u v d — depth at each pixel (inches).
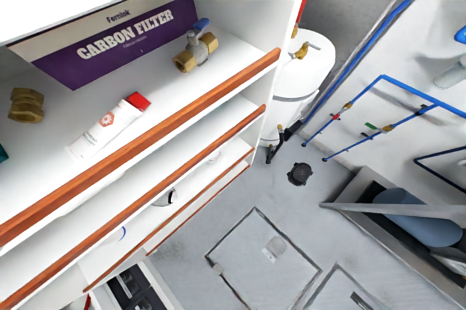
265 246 37.76
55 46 7.83
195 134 15.56
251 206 41.56
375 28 20.26
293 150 48.08
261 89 14.34
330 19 22.85
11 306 9.97
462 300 28.12
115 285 28.29
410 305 33.02
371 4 18.99
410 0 15.64
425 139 25.36
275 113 28.18
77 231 12.12
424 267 30.17
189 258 36.96
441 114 21.69
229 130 14.36
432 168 27.97
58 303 17.55
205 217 40.59
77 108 9.07
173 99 9.26
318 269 35.77
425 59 19.00
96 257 22.45
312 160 46.66
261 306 33.27
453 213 15.05
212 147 13.77
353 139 35.71
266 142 41.82
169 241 38.46
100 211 12.70
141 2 8.88
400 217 28.21
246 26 10.47
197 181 26.79
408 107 23.80
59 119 8.77
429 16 16.57
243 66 10.34
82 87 9.75
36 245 11.77
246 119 14.84
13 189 7.18
